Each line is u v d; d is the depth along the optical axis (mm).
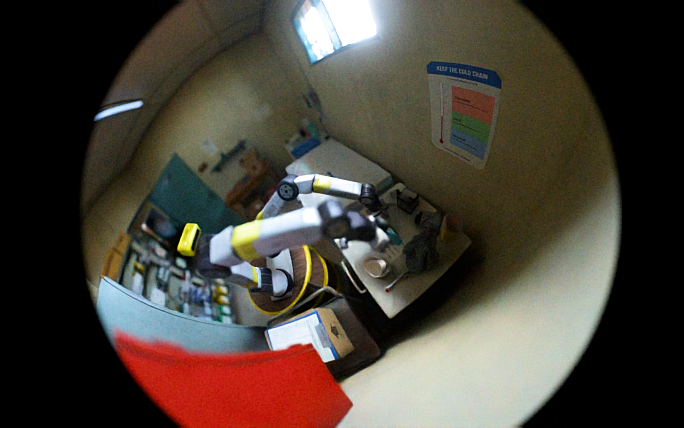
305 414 95
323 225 307
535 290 104
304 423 75
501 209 477
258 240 274
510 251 354
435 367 180
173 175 1351
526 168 278
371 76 644
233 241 259
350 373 494
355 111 1063
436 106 487
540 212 239
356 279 1568
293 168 1572
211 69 909
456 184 687
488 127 343
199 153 1585
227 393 53
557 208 135
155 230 2129
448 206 855
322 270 1024
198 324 327
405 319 1183
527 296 117
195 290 1334
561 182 135
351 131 1380
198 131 1382
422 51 322
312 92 1356
